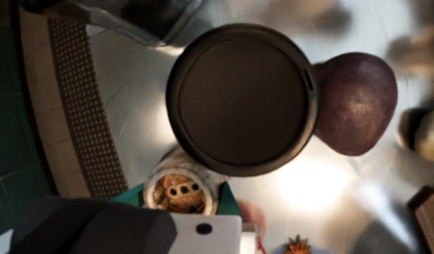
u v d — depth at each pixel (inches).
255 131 3.46
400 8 6.31
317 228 7.92
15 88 41.66
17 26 45.20
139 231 2.05
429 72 6.50
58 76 46.27
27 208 2.24
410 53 6.52
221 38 3.22
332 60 5.67
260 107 3.39
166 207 6.91
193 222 3.41
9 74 40.37
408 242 7.56
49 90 47.48
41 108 48.53
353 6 6.57
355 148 5.92
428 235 7.01
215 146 3.60
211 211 6.30
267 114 3.38
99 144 47.43
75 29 44.38
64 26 44.28
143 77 7.80
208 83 3.45
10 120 39.45
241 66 3.33
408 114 6.87
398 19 6.39
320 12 6.77
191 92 3.51
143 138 8.15
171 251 2.64
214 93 3.46
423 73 6.55
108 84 8.00
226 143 3.56
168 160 6.44
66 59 45.38
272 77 3.27
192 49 3.32
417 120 6.84
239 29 3.16
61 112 47.87
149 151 8.20
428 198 6.84
